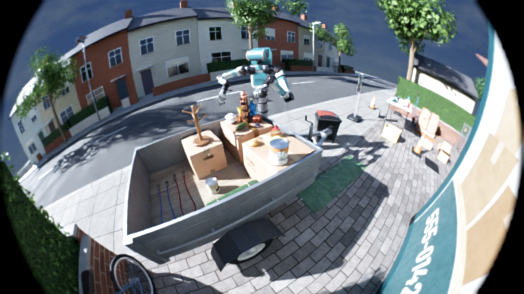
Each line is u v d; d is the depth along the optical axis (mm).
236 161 1378
